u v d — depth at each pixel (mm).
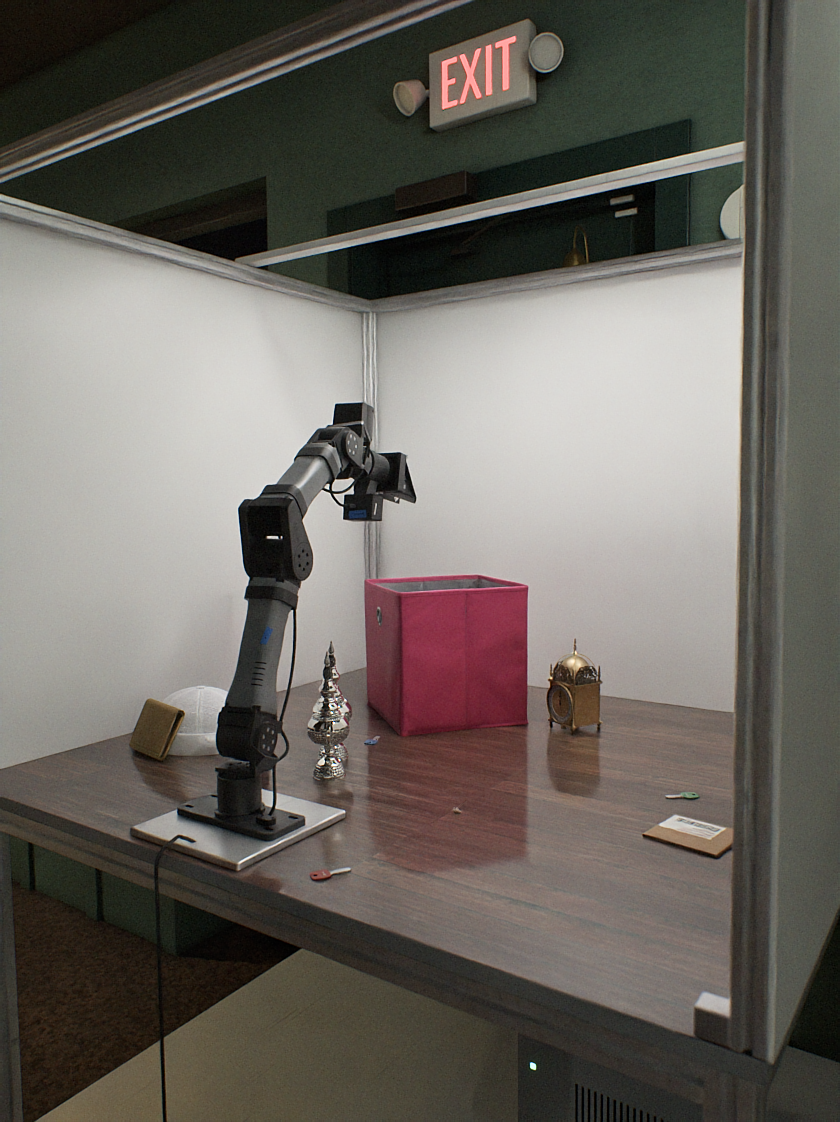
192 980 2398
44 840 1303
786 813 708
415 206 2305
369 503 1518
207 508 1838
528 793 1333
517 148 2203
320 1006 1878
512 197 1490
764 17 656
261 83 2684
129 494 1675
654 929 917
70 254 1554
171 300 1742
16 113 3436
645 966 846
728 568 1786
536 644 2052
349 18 875
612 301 1888
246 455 1926
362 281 2571
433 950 887
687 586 1837
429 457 2189
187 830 1171
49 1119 1546
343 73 2501
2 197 1417
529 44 2121
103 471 1626
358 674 2221
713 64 1918
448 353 2136
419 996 1912
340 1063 1690
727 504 1779
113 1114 1557
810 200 704
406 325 2201
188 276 1776
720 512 1788
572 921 936
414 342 2191
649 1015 767
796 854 749
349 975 1998
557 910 961
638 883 1024
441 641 1661
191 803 1245
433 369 2164
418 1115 1546
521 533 2054
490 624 1692
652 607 1884
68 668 1579
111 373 1633
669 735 1641
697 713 1800
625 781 1384
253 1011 1862
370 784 1382
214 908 1092
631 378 1876
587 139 2096
